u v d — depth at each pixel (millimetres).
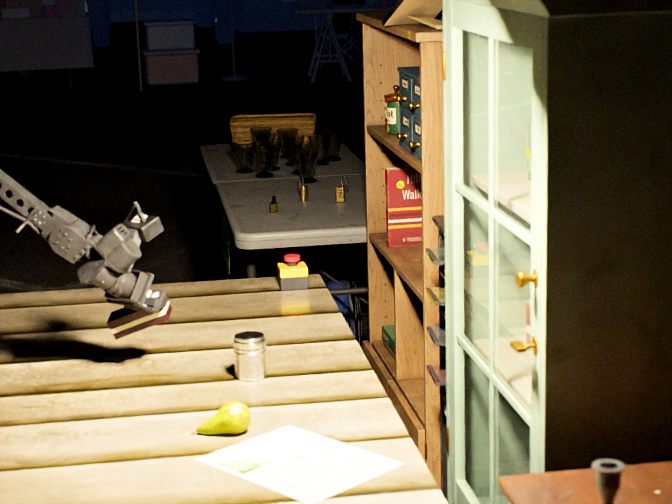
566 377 2156
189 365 2822
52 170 9796
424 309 3338
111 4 23416
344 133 11137
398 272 3652
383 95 3977
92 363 2854
